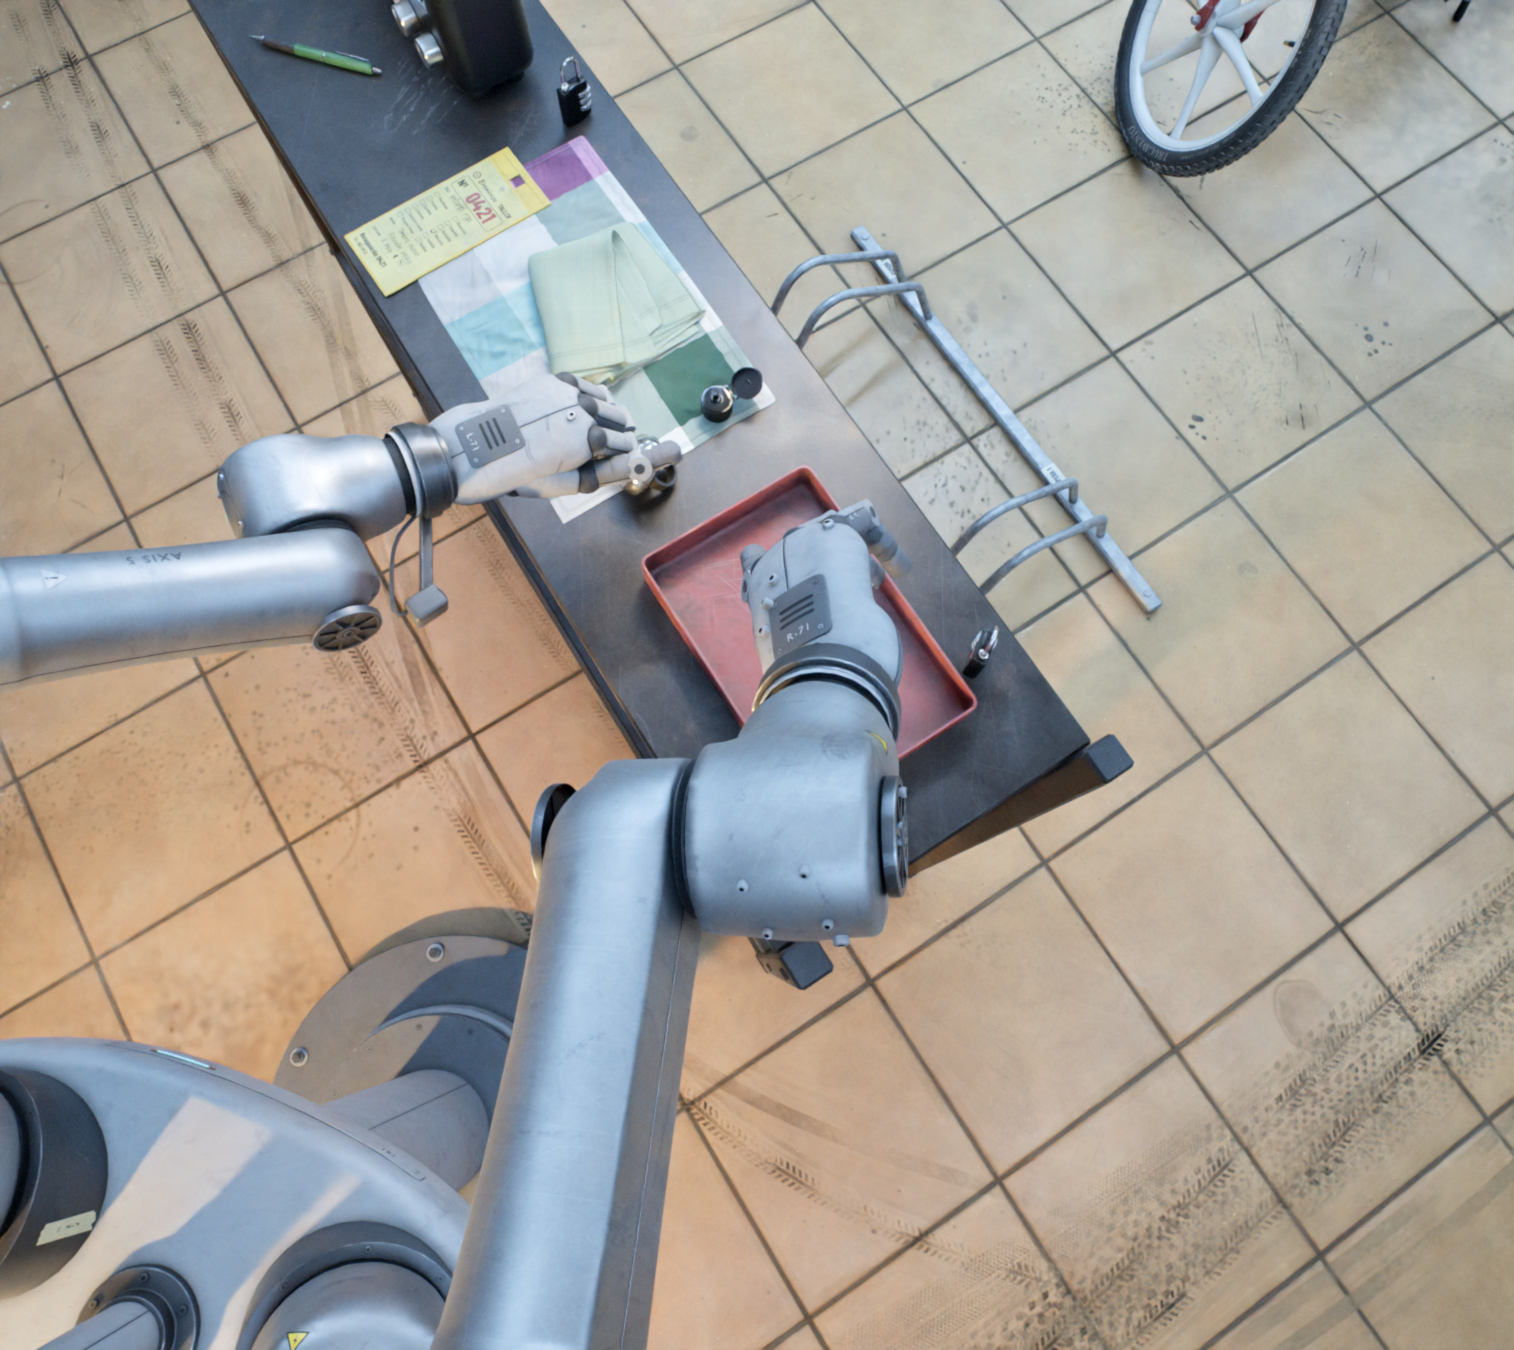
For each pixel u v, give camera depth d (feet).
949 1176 4.941
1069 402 6.150
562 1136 1.000
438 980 5.043
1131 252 6.458
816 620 1.560
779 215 6.528
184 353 6.235
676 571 2.735
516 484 2.294
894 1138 4.990
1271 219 6.534
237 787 5.476
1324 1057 5.096
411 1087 4.089
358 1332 2.118
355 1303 2.168
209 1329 2.414
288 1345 2.067
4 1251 2.299
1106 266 6.428
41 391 6.159
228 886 5.327
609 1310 0.952
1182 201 6.579
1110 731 5.574
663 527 2.786
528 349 2.938
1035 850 5.397
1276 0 5.658
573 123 3.154
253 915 5.285
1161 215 6.540
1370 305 6.353
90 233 6.484
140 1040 5.109
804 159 6.663
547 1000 1.094
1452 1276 4.817
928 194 6.579
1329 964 5.225
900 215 6.531
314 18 3.293
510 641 5.714
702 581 2.727
